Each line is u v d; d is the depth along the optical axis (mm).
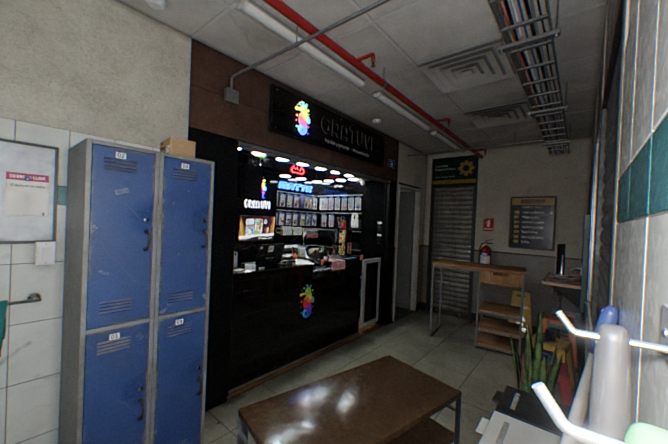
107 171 1381
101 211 1369
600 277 1448
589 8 1630
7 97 1418
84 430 1353
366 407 1664
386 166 4150
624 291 502
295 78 2593
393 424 1533
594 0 1576
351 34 1950
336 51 1886
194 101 2087
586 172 3848
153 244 1542
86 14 1628
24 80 1459
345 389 1833
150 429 1565
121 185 1425
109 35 1709
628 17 673
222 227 2291
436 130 3850
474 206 4703
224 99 2246
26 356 1499
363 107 3183
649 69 390
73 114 1603
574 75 2344
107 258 1394
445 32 1890
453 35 1916
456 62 2208
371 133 3767
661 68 325
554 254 4043
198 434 1768
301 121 2803
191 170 1675
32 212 1487
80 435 1342
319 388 1832
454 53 2115
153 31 1881
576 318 3872
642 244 377
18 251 1463
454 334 4062
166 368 1615
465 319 4738
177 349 1655
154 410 1576
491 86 2585
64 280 1577
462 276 4813
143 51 1843
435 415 2315
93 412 1375
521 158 4310
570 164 3953
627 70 609
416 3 1648
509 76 2374
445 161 5011
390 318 4419
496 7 1452
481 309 3628
